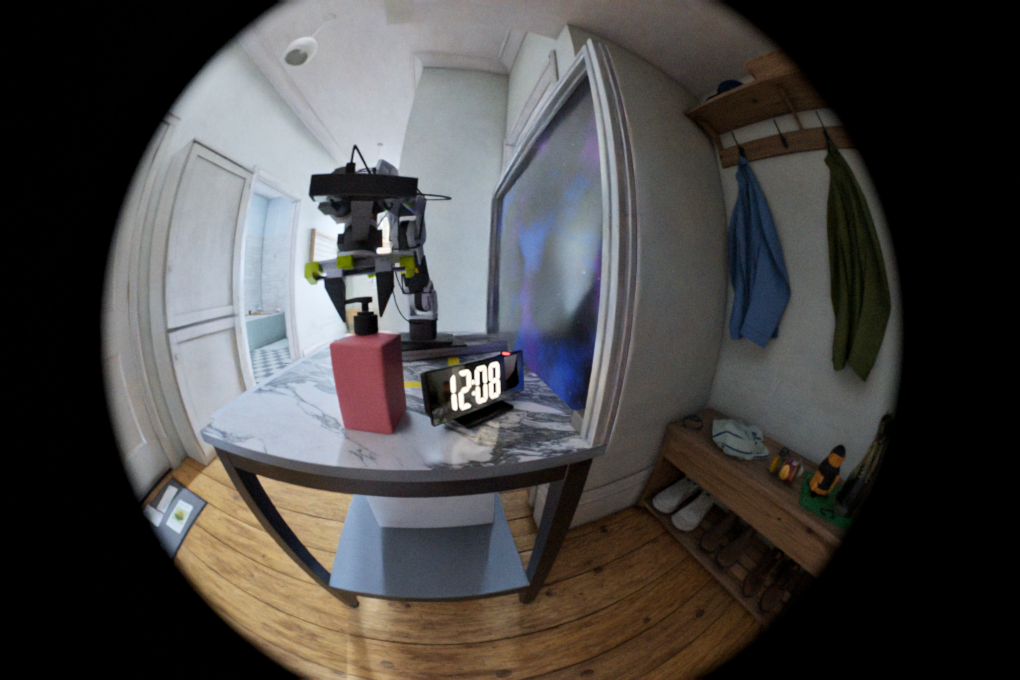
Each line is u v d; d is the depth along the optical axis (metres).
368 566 0.350
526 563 0.579
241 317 1.155
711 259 0.668
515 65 1.033
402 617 0.307
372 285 3.832
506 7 0.285
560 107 0.341
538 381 0.500
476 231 1.467
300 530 0.494
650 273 0.600
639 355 0.644
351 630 0.190
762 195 0.412
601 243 0.294
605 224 0.240
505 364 0.382
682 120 0.533
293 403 0.298
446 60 1.037
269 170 1.112
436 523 0.534
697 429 0.637
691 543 0.463
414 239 0.484
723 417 0.681
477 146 1.337
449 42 0.841
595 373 0.270
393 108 1.621
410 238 0.479
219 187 0.517
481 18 0.348
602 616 0.319
